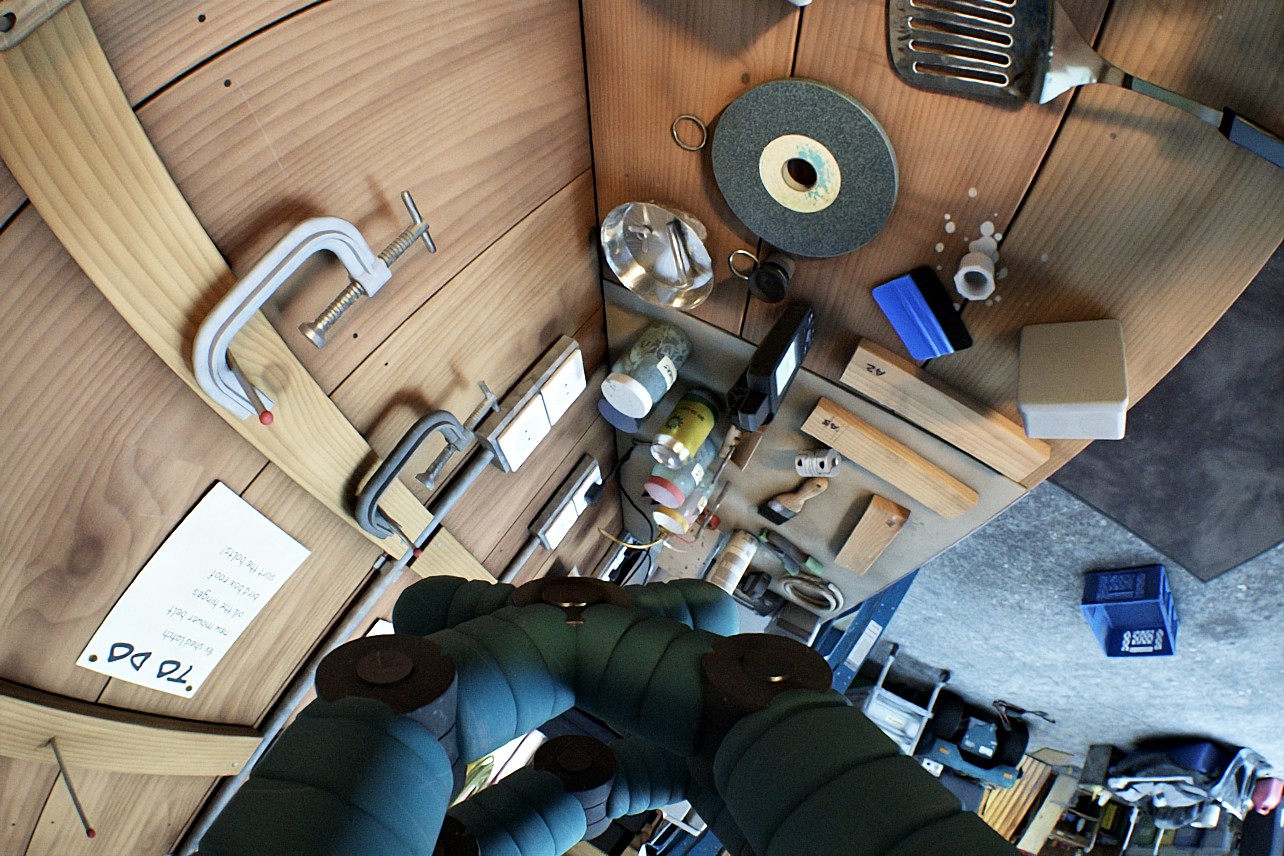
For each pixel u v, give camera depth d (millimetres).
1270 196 141
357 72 268
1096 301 317
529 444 687
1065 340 341
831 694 54
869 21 278
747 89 383
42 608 192
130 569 264
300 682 489
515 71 385
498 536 832
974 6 219
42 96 98
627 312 742
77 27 94
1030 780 3596
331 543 475
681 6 347
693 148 462
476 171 417
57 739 189
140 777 294
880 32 280
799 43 324
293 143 259
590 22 401
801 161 411
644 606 79
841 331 538
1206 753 1552
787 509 878
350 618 534
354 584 537
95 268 169
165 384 253
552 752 86
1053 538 1683
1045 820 3420
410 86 310
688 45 376
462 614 74
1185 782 1619
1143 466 1169
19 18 56
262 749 446
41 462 180
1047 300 352
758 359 491
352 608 542
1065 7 179
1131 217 249
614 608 75
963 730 3287
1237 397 777
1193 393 896
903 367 502
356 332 392
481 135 398
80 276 173
